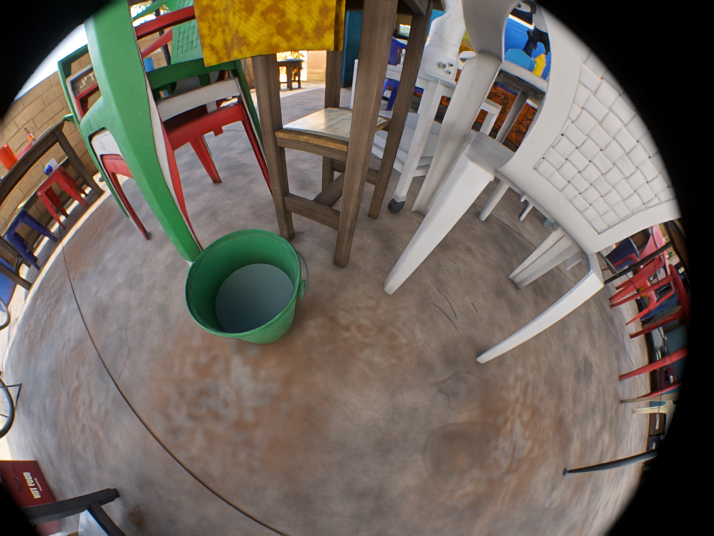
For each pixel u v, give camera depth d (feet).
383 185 1.918
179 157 3.364
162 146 0.717
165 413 1.375
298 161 2.982
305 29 0.293
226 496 1.114
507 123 2.046
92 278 1.957
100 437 1.115
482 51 0.503
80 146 2.736
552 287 2.118
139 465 1.096
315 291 1.936
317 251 2.138
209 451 1.282
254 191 2.597
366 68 0.533
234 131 3.843
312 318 1.822
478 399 1.498
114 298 1.834
